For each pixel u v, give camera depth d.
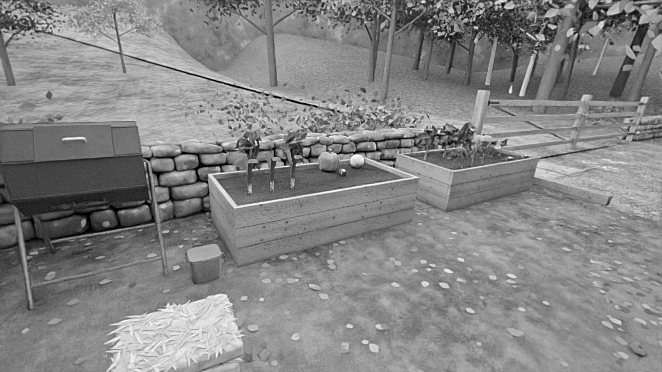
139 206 2.921
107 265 2.330
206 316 1.311
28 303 1.866
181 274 2.270
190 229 2.925
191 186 3.096
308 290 2.168
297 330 1.821
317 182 3.007
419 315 1.987
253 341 1.730
